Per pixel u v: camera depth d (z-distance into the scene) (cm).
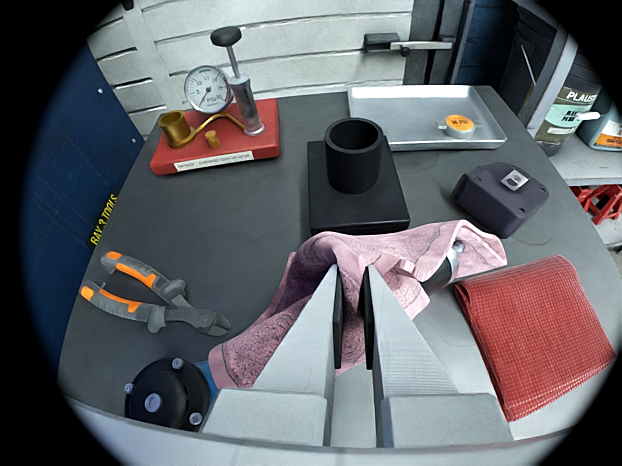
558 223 32.9
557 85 46.8
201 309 28.0
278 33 71.7
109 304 27.2
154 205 38.4
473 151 41.0
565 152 77.5
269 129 41.8
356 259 9.9
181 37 69.8
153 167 39.3
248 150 39.7
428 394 5.1
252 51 75.2
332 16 69.4
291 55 77.7
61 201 35.6
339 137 30.9
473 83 92.7
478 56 84.3
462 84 93.0
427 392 5.1
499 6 70.4
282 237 34.0
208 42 71.6
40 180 31.6
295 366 5.9
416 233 17.6
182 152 40.1
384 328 7.0
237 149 39.6
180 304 28.5
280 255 32.5
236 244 33.8
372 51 73.2
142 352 26.7
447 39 69.6
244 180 40.0
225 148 39.8
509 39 78.8
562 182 36.8
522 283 26.9
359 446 21.6
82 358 26.3
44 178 32.3
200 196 38.7
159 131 49.1
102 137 44.7
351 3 66.3
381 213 29.7
